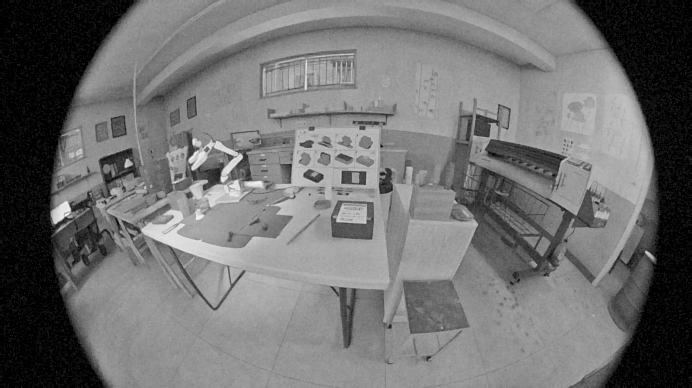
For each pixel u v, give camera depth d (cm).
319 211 63.3
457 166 263.5
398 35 170.5
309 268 37.2
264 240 45.7
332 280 35.4
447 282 65.4
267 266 36.6
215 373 46.1
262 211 61.9
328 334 82.7
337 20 150.3
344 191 83.2
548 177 79.5
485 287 105.9
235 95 228.1
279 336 77.6
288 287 112.4
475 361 58.0
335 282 35.7
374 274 36.1
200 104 231.2
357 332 84.6
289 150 195.9
